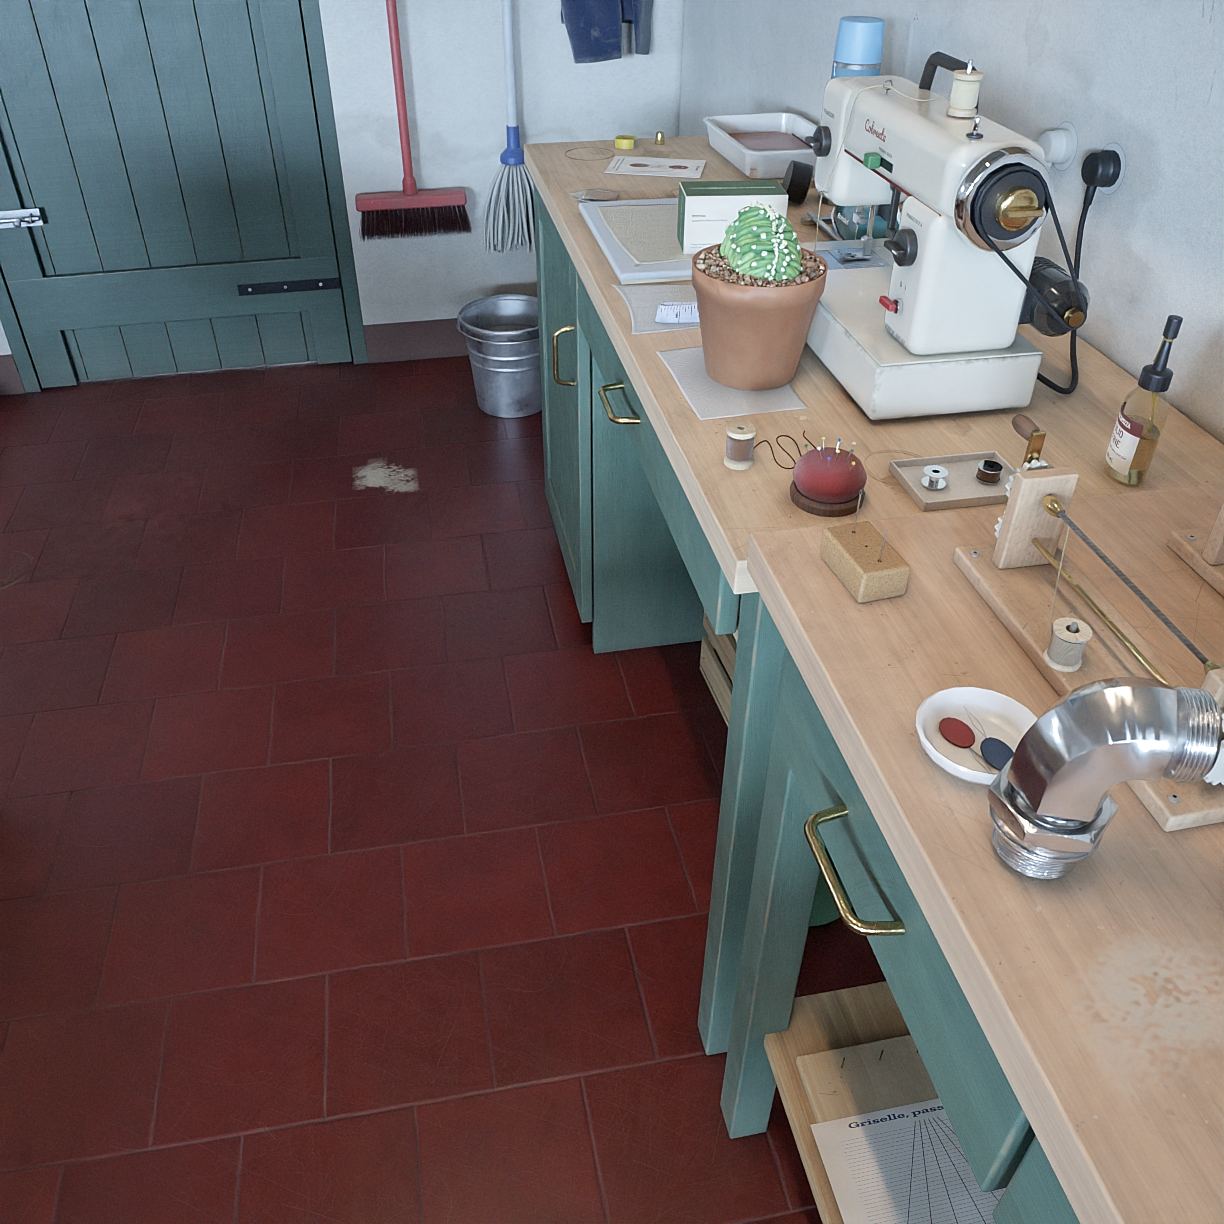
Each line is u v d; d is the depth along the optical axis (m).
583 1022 1.315
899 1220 0.908
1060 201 1.148
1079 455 0.927
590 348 1.414
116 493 2.326
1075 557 0.731
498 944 1.406
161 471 2.402
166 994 1.342
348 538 2.182
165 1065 1.265
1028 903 0.500
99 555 2.133
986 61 1.255
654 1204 1.140
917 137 0.896
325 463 2.429
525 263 2.781
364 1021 1.315
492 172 2.624
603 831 1.561
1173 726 0.444
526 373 2.534
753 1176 1.164
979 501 0.857
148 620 1.962
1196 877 0.511
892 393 0.949
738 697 0.946
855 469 0.836
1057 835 0.480
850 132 1.021
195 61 2.369
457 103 2.512
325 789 1.627
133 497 2.312
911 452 0.930
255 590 2.038
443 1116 1.218
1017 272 0.873
